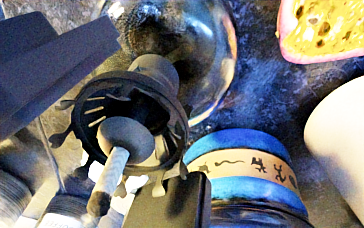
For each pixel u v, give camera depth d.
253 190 0.136
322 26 0.102
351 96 0.126
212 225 0.129
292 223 0.119
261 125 0.178
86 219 0.307
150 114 0.100
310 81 0.146
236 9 0.124
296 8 0.100
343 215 0.245
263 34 0.131
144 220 0.076
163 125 0.094
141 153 0.071
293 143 0.185
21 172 0.299
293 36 0.108
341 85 0.144
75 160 0.257
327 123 0.135
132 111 0.081
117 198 0.300
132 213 0.082
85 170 0.082
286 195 0.138
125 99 0.052
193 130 0.194
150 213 0.077
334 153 0.128
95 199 0.055
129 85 0.060
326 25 0.102
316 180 0.212
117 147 0.069
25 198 0.318
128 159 0.073
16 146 0.257
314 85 0.147
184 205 0.070
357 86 0.126
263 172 0.148
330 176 0.137
